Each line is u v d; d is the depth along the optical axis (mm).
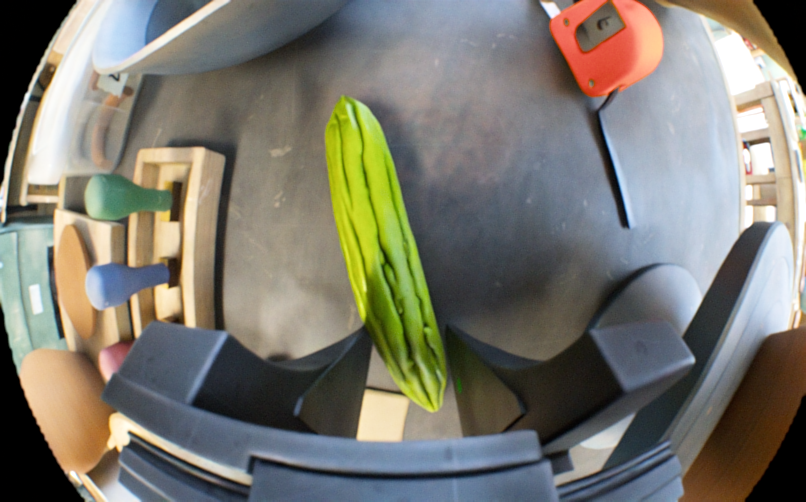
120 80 98
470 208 144
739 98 469
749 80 875
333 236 143
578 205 146
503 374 59
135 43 69
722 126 144
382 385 151
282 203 141
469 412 87
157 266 118
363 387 110
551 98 140
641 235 149
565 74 139
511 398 52
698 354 52
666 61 138
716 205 150
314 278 145
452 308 148
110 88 91
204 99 133
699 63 138
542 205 145
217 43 67
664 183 147
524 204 145
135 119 130
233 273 143
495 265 147
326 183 141
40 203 352
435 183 143
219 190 137
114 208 77
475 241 146
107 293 74
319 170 140
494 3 133
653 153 145
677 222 149
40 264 276
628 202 142
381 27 133
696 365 51
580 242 148
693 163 146
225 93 133
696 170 147
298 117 137
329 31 133
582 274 149
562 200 145
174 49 54
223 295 144
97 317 124
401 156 141
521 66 138
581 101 141
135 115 130
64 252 95
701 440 50
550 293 150
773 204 495
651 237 149
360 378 105
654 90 140
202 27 52
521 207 145
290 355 148
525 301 150
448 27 135
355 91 137
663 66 139
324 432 59
